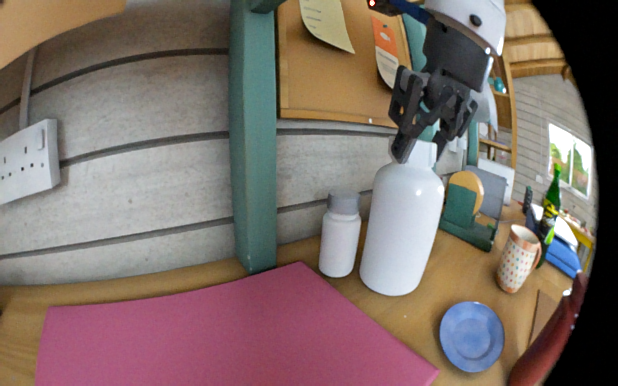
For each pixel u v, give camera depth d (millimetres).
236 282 274
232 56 245
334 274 291
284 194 368
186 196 302
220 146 303
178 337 183
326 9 282
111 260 273
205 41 245
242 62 222
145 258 298
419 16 126
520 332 76
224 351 173
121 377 117
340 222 270
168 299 236
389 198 225
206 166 303
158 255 306
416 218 207
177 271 314
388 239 233
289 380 142
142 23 193
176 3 201
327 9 282
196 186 305
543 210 145
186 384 131
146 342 168
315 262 337
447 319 168
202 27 234
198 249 331
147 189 275
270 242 304
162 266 313
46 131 155
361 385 125
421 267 229
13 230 166
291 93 310
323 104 338
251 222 283
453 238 356
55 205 211
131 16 180
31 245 192
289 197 374
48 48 124
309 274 286
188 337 185
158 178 278
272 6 185
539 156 873
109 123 226
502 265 182
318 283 268
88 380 95
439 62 117
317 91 326
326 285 263
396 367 132
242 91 234
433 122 161
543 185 863
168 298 238
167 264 316
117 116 228
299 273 289
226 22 245
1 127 113
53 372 76
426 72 139
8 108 114
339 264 284
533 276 140
